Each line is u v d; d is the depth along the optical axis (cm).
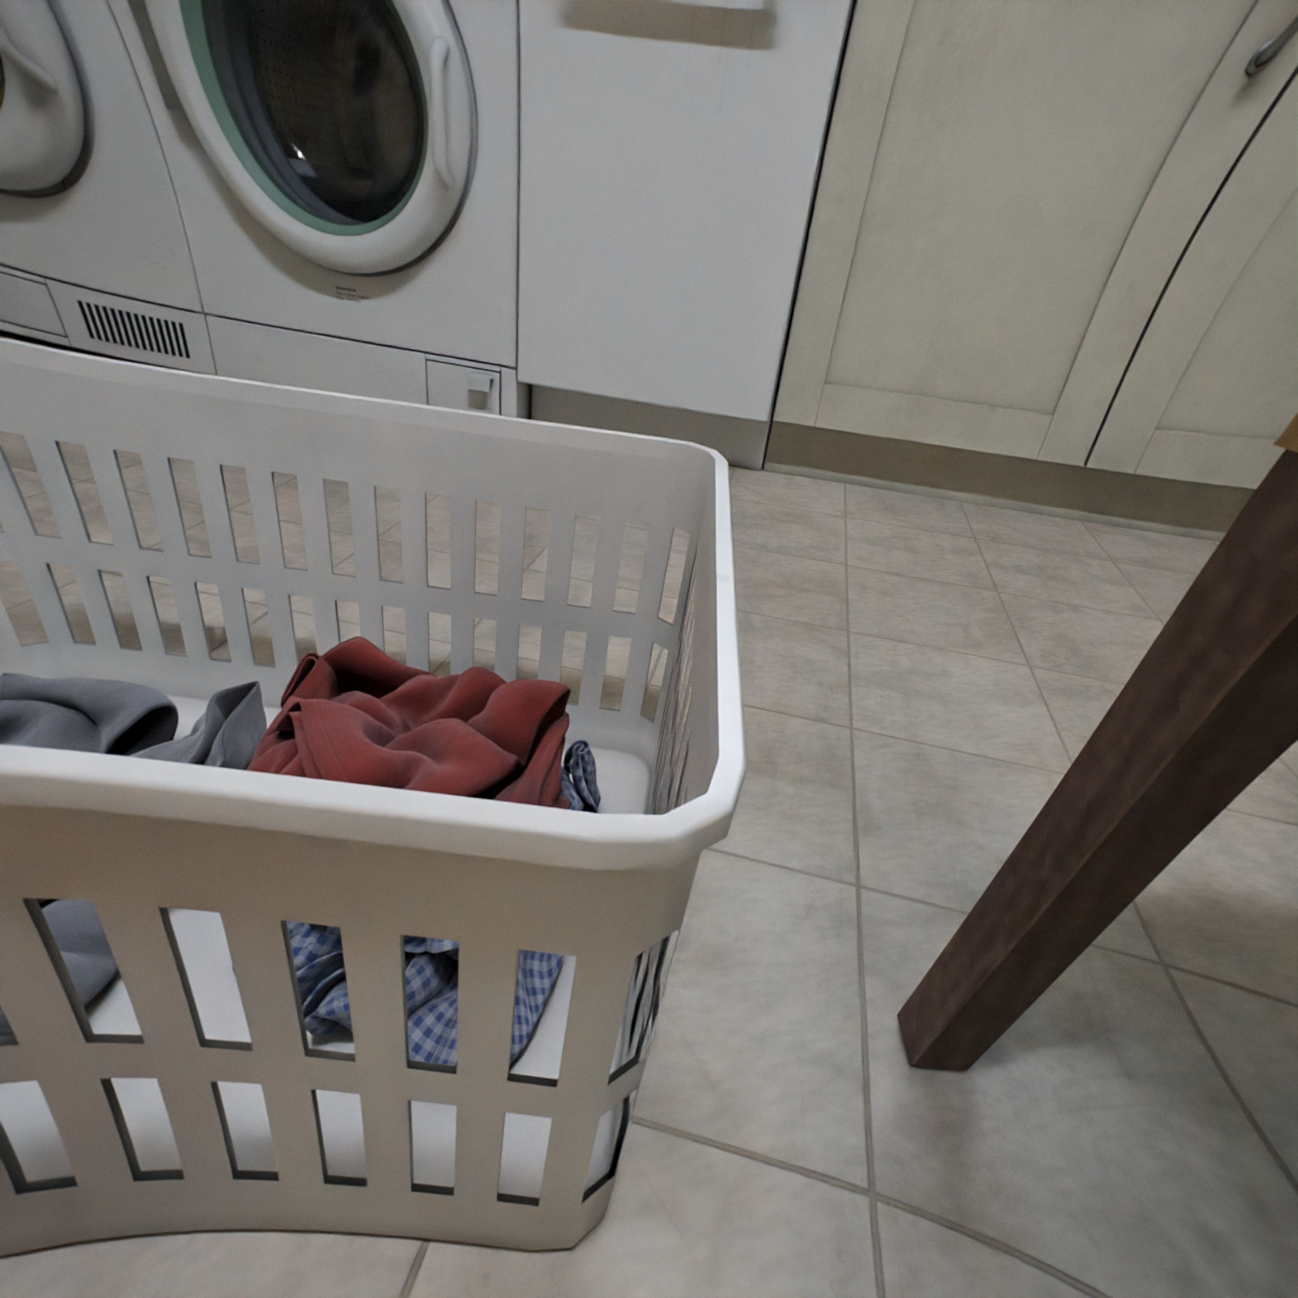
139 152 131.6
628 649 81.1
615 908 22.8
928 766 69.3
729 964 49.2
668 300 122.3
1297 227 107.9
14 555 60.6
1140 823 34.0
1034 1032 47.7
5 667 62.5
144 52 125.0
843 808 63.1
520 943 23.8
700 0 104.7
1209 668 31.1
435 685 51.7
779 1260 36.4
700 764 27.6
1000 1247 38.3
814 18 103.1
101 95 129.3
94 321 147.7
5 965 25.9
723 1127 40.8
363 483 56.1
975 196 111.2
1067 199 109.5
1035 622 97.4
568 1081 27.9
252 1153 37.7
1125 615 102.1
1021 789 67.9
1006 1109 43.5
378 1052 27.7
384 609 82.9
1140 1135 43.7
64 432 56.0
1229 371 115.5
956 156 109.6
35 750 20.9
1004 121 107.1
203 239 135.7
